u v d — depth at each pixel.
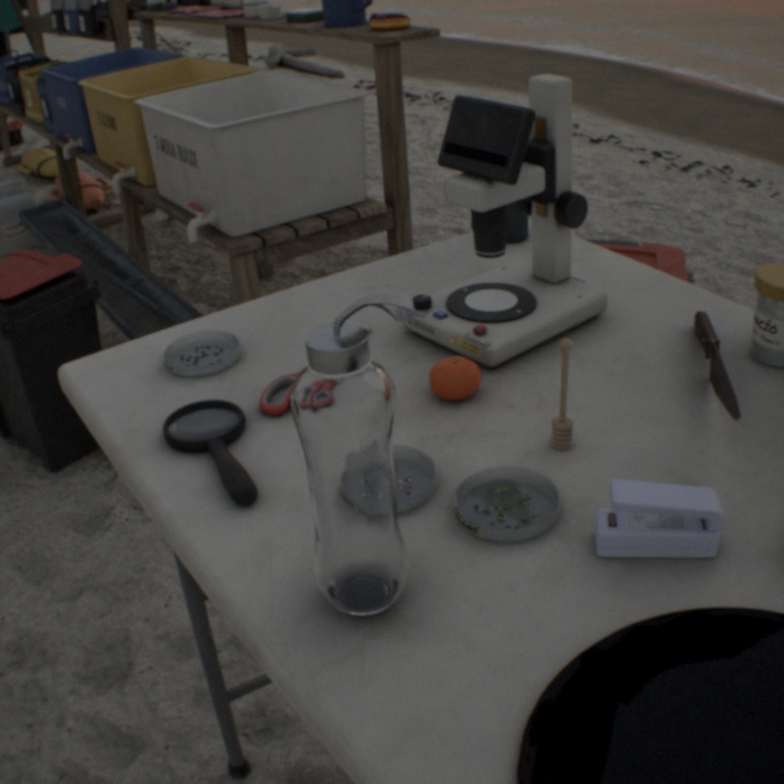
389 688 0.609
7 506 2.084
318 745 1.441
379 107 2.161
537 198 1.008
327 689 0.611
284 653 0.644
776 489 0.760
